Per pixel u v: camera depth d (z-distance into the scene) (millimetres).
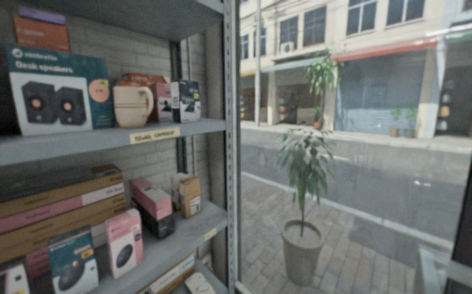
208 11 655
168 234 699
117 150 835
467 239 495
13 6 577
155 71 929
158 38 924
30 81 410
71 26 681
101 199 649
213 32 1068
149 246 654
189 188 799
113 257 520
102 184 647
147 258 603
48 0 575
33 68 412
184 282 971
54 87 440
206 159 1245
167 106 763
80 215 604
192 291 895
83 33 708
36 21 444
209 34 1095
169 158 1036
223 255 1274
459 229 514
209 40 1102
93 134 432
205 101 1189
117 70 805
